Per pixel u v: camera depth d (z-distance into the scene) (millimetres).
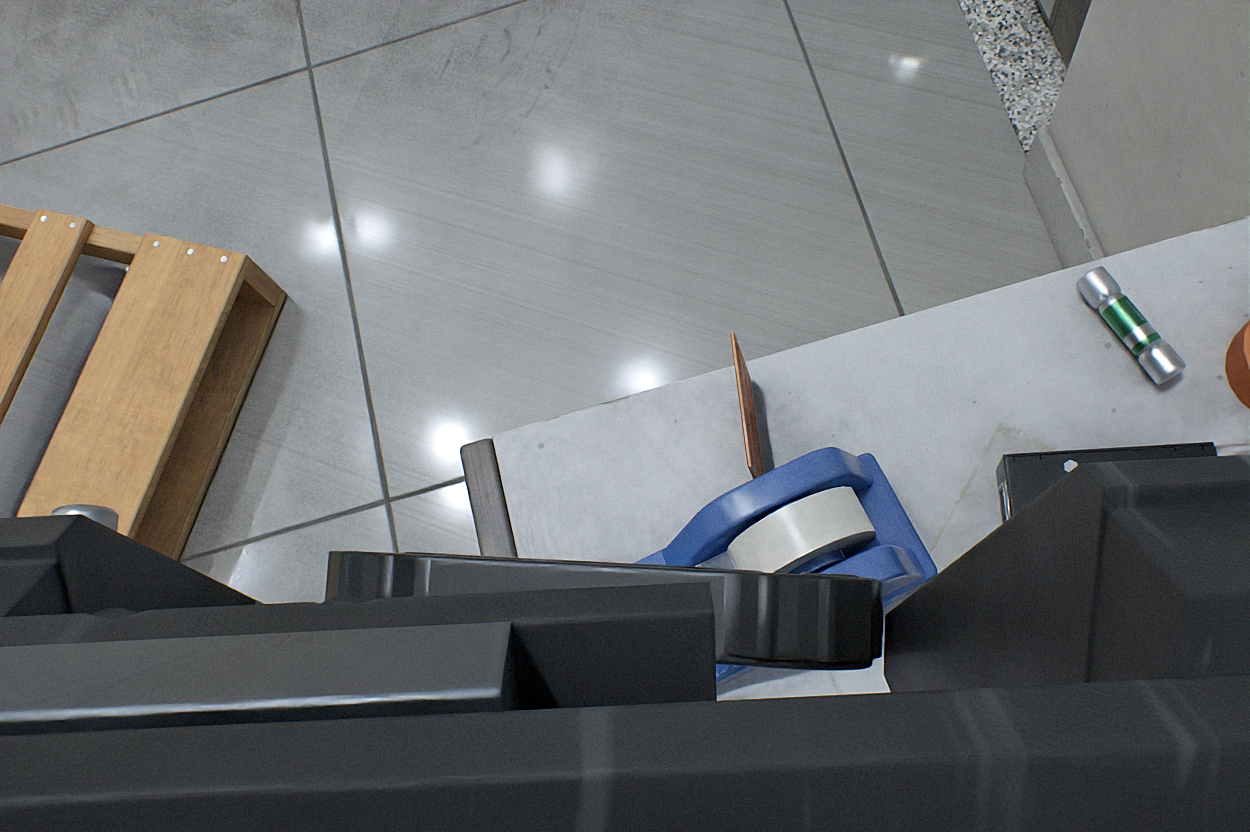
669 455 497
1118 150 1056
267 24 1534
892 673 180
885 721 65
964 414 483
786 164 1346
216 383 1346
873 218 1307
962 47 1362
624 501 493
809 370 500
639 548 486
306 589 1265
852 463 439
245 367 1347
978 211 1290
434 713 70
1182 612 83
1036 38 1345
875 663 456
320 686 71
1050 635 109
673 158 1372
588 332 1315
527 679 79
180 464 1318
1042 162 1222
